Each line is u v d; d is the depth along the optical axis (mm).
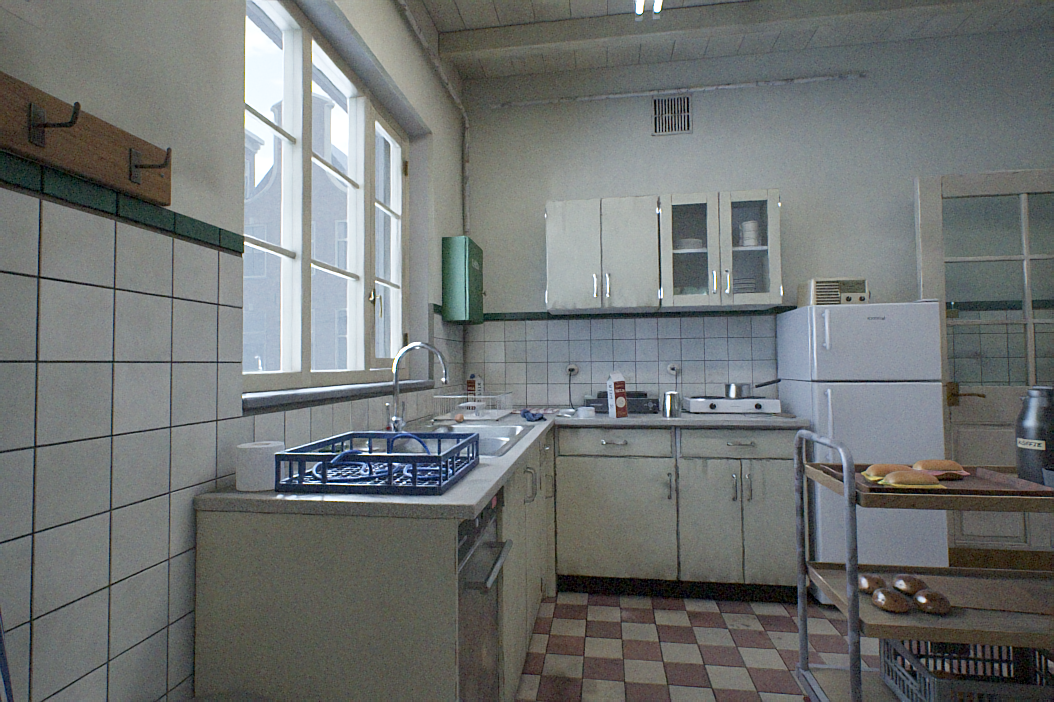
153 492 1058
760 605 2611
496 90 3429
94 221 944
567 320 3314
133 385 1018
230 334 1283
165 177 1072
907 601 1458
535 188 3370
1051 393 1543
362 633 1097
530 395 3331
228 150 1286
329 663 1105
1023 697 1342
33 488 841
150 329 1057
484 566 1394
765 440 2601
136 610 1016
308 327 1862
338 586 1108
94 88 948
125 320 1002
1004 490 1354
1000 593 1553
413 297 2837
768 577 2579
